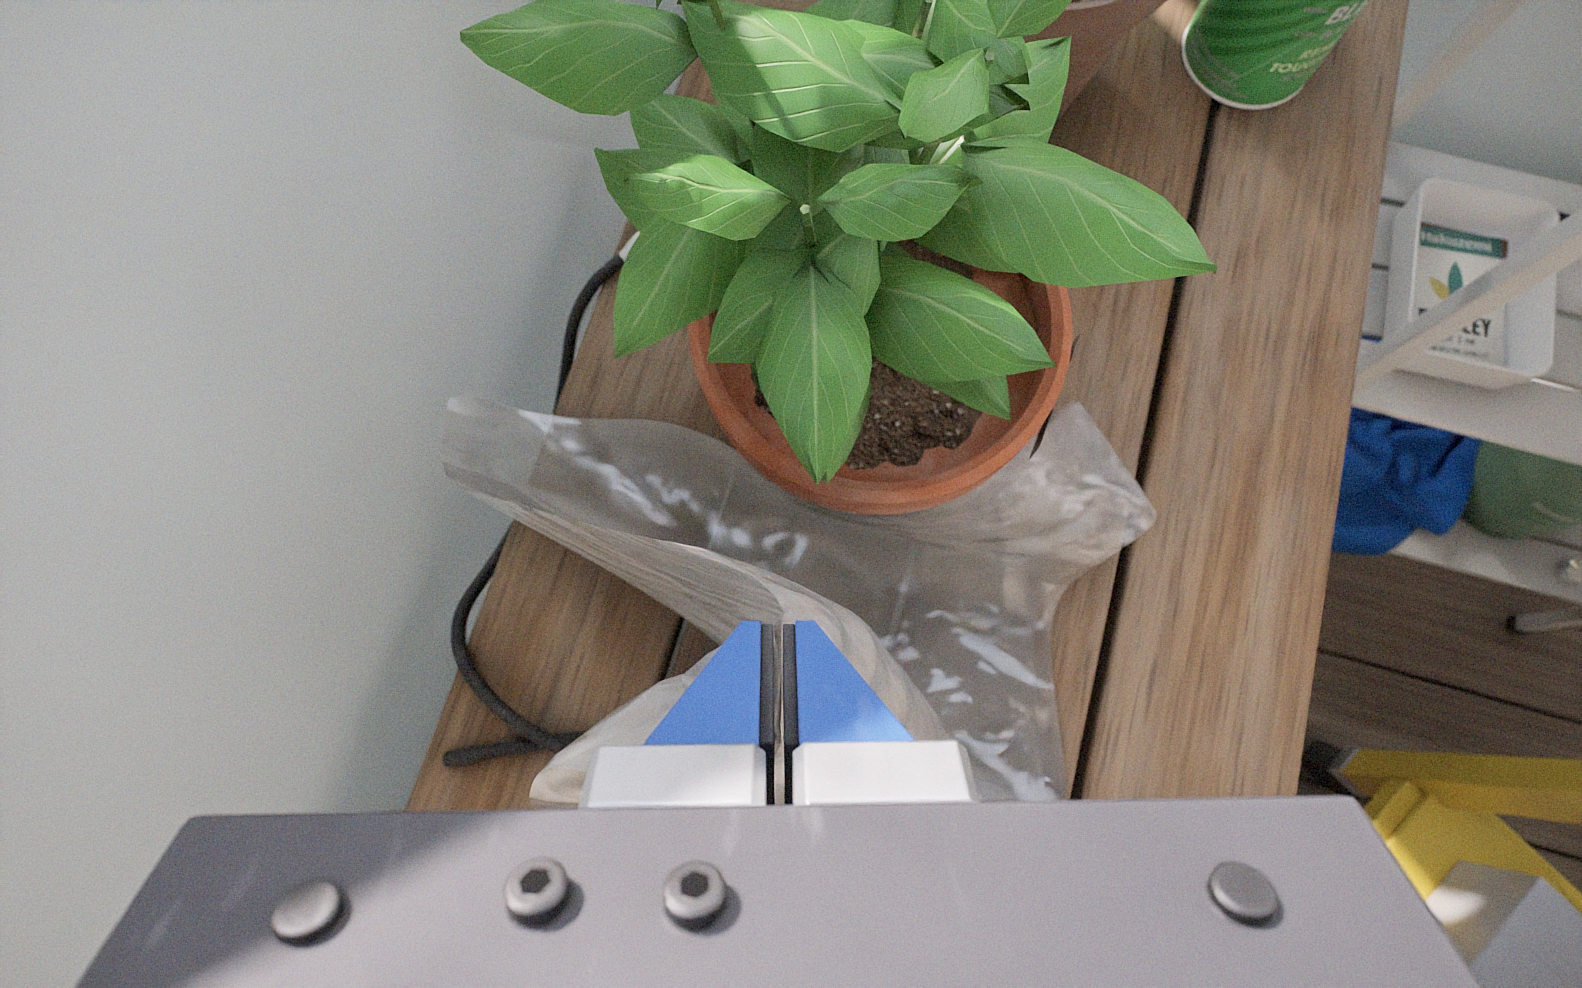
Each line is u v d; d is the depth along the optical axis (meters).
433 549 0.435
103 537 0.242
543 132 0.429
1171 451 0.422
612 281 0.446
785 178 0.228
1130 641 0.400
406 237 0.342
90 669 0.250
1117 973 0.081
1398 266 0.718
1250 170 0.459
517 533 0.414
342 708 0.391
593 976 0.081
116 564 0.249
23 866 0.246
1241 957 0.083
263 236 0.270
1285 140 0.464
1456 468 0.987
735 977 0.081
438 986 0.080
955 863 0.091
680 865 0.088
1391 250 0.737
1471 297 0.552
